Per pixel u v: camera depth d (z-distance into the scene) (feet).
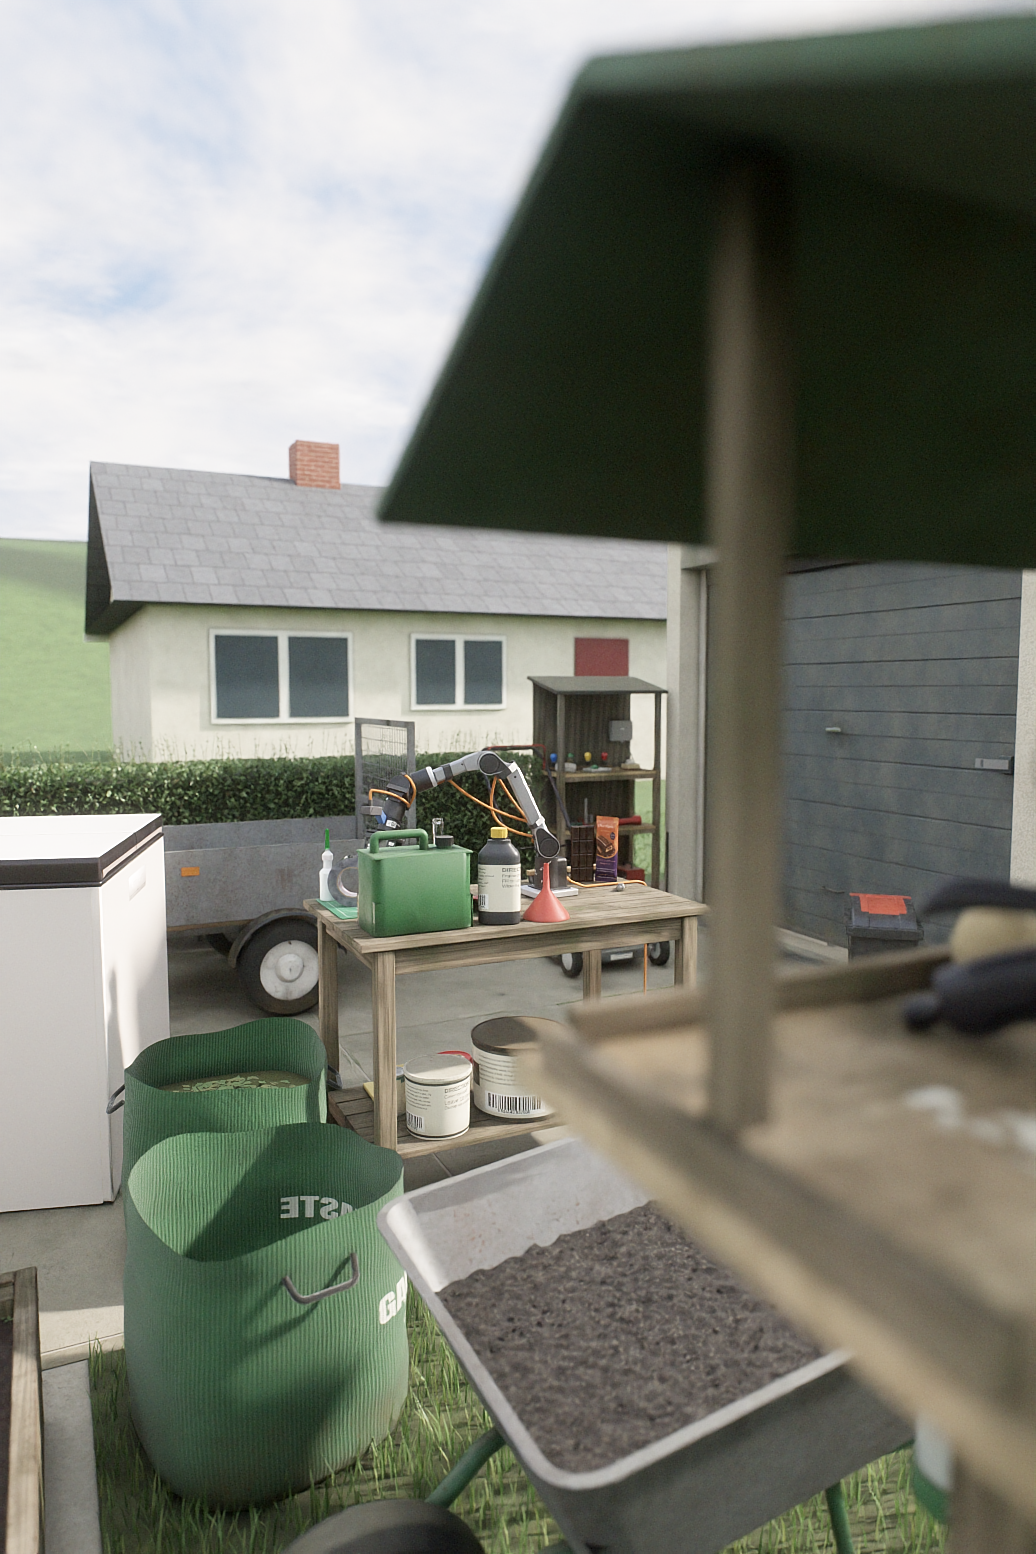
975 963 1.690
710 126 1.101
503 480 1.663
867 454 1.795
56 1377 6.550
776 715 1.184
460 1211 5.111
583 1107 1.474
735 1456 3.597
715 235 1.264
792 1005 1.895
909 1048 1.700
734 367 1.146
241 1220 6.831
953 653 14.948
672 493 1.794
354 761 18.318
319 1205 6.964
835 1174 1.259
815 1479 3.940
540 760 19.811
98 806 16.399
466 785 19.173
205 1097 7.321
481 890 8.227
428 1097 8.245
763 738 1.178
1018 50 0.587
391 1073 7.788
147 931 10.428
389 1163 6.357
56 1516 5.447
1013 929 1.894
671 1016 1.778
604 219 1.209
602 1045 1.717
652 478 1.739
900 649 15.860
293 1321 5.408
